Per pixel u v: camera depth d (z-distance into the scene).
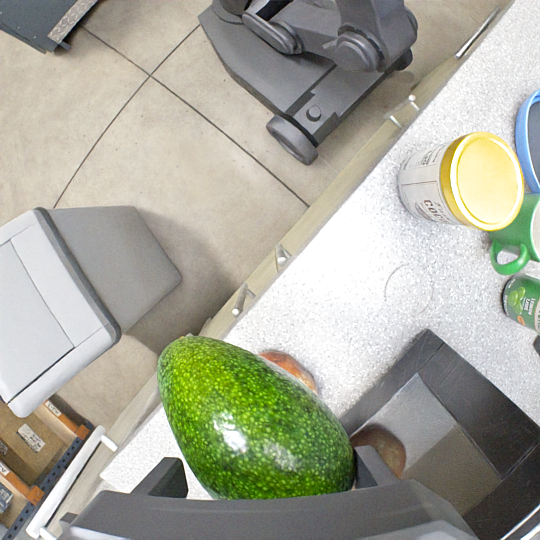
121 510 0.072
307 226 0.839
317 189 1.265
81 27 1.141
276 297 0.397
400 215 0.380
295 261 0.390
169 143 1.239
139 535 0.062
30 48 1.145
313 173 1.255
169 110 1.217
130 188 1.268
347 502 0.075
